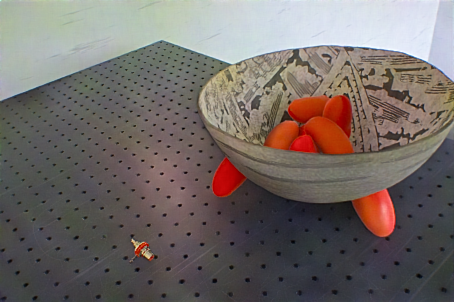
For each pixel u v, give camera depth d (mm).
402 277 446
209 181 605
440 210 519
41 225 560
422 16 2403
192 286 460
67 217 569
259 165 440
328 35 1860
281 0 1577
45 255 516
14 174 662
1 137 760
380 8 2068
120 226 550
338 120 572
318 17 1765
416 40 2466
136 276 477
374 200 470
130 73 942
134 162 660
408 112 569
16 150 719
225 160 549
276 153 417
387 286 438
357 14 1952
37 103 860
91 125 767
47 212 581
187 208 563
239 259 484
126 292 461
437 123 505
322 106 600
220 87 600
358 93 632
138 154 677
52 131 761
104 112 803
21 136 757
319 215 530
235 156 463
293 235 507
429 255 466
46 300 461
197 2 1325
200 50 1405
